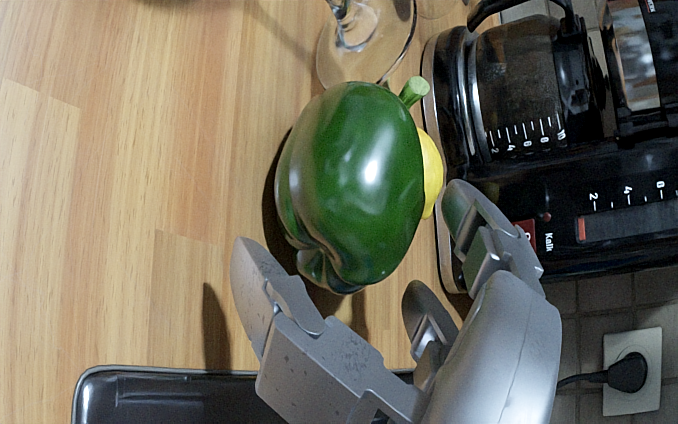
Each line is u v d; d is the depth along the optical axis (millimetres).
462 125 431
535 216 390
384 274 244
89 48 183
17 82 154
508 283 160
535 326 145
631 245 331
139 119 203
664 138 325
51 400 156
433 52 457
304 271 255
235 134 252
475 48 443
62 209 169
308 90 309
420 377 228
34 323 154
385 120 233
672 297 429
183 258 217
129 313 191
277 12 291
